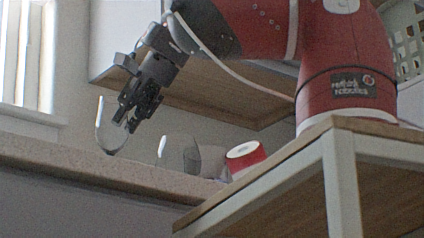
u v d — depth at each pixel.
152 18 2.015
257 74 2.235
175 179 1.416
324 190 1.150
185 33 1.351
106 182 1.354
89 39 2.236
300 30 1.344
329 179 0.957
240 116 2.459
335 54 1.228
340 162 0.953
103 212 1.329
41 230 1.256
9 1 2.264
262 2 1.338
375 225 1.292
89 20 2.260
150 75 1.871
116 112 1.867
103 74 2.154
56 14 2.211
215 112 2.406
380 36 1.279
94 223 1.313
